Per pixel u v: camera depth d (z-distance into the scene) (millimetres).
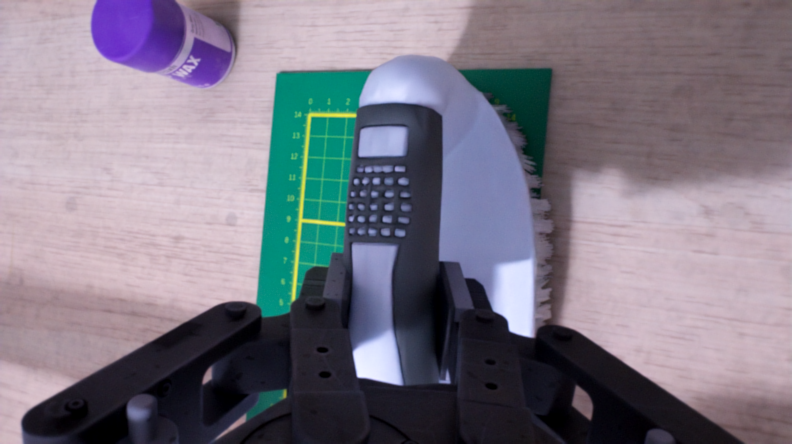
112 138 350
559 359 144
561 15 252
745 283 223
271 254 302
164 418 120
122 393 114
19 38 384
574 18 249
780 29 221
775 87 221
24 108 381
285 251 299
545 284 251
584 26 248
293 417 104
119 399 112
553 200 251
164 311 331
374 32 286
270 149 304
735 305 224
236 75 316
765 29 222
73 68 364
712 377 226
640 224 237
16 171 382
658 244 235
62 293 363
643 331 236
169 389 121
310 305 152
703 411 227
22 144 380
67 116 365
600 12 246
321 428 98
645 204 237
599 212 244
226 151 318
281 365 150
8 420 379
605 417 132
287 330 152
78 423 105
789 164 218
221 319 144
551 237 251
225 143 318
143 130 341
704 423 122
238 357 146
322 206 291
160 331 332
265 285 303
